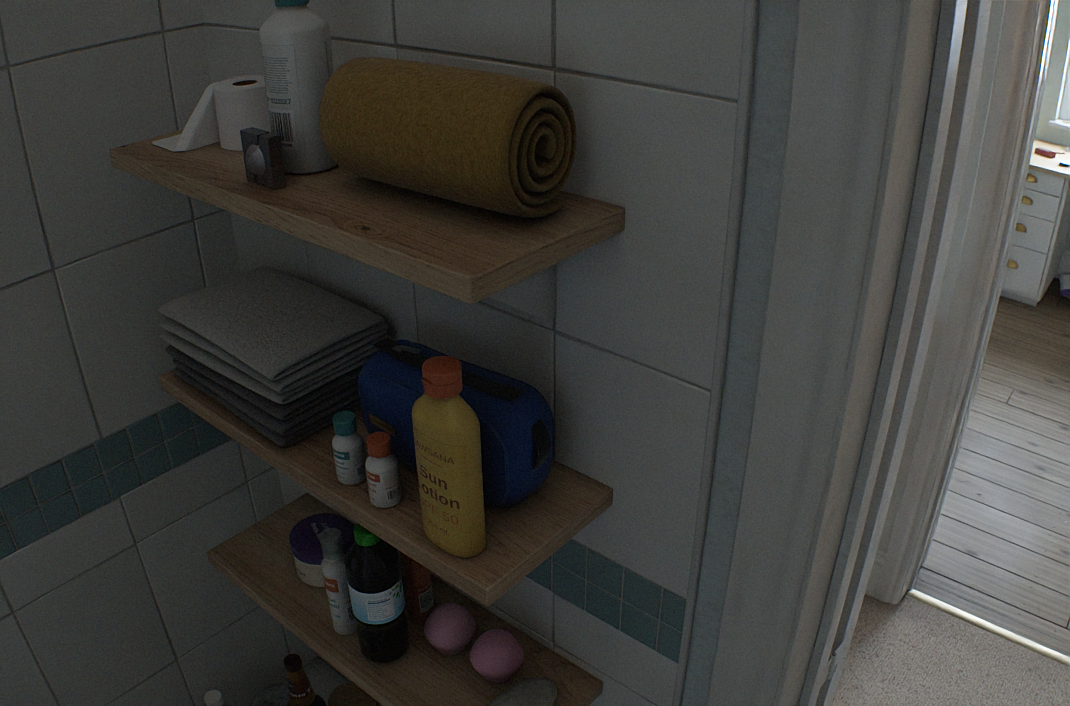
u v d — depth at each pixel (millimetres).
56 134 959
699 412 780
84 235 1029
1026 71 1706
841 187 607
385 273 1004
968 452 3124
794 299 661
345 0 871
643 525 885
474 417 741
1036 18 1653
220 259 1200
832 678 1069
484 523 799
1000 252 1972
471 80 673
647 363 798
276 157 780
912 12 539
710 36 631
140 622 1273
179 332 1009
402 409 863
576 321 836
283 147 818
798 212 630
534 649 1086
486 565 793
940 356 2086
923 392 2173
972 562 2608
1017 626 2358
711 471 800
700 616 894
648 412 820
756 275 696
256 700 1450
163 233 1117
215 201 816
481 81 669
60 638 1164
